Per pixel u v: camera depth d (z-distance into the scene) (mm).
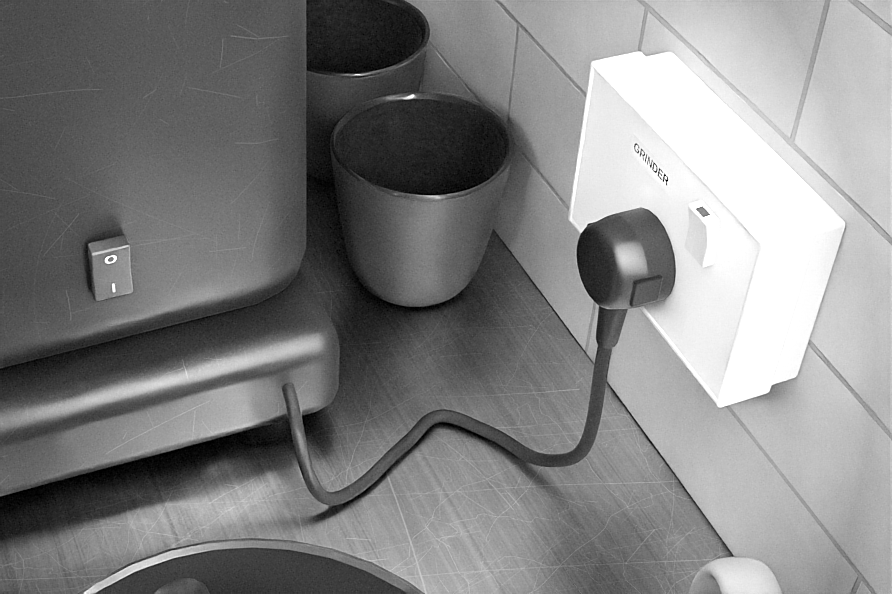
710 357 518
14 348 594
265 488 646
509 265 751
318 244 768
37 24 496
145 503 642
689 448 623
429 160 738
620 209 557
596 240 530
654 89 533
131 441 629
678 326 536
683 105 525
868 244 469
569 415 672
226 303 619
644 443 657
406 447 655
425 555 615
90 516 637
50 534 631
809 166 490
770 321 495
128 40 512
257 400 638
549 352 703
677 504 630
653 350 634
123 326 607
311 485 627
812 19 467
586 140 569
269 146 567
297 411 631
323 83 740
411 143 734
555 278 713
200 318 640
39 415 606
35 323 587
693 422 614
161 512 638
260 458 659
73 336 601
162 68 525
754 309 487
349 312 728
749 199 483
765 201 482
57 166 539
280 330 633
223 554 466
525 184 719
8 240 554
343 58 817
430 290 709
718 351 512
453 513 632
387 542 621
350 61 818
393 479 647
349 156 716
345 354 706
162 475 654
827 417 516
